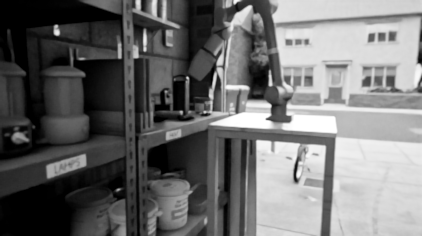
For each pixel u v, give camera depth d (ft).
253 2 3.889
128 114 2.537
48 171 1.858
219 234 5.613
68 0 2.409
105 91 3.035
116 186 4.667
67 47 3.685
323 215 2.962
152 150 5.542
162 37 5.647
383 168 12.386
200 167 5.492
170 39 5.725
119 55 4.554
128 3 2.450
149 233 3.175
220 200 4.835
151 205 3.343
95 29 4.090
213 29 4.317
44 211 3.486
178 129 3.383
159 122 3.695
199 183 5.163
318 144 2.914
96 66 3.048
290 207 8.328
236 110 14.358
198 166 5.505
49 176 1.866
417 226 7.270
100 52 4.199
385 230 7.052
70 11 2.769
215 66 6.272
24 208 3.256
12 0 2.425
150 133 2.885
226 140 5.155
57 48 3.554
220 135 3.293
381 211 8.122
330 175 2.897
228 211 5.193
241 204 4.784
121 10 2.398
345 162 13.298
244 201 4.759
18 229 3.229
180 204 3.834
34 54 3.290
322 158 13.989
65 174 1.980
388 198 9.071
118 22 4.506
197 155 5.468
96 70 3.053
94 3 2.132
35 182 1.783
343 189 9.821
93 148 2.201
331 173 2.892
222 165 5.303
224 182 5.253
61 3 2.501
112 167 4.558
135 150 2.716
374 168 12.372
